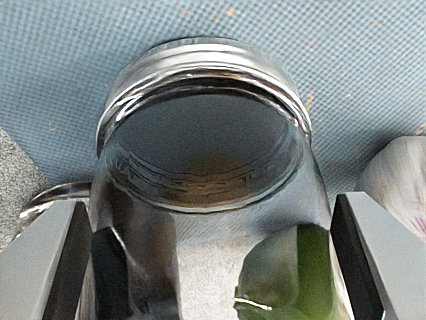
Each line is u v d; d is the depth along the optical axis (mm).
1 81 157
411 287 87
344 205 109
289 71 161
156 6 140
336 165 201
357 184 187
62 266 97
